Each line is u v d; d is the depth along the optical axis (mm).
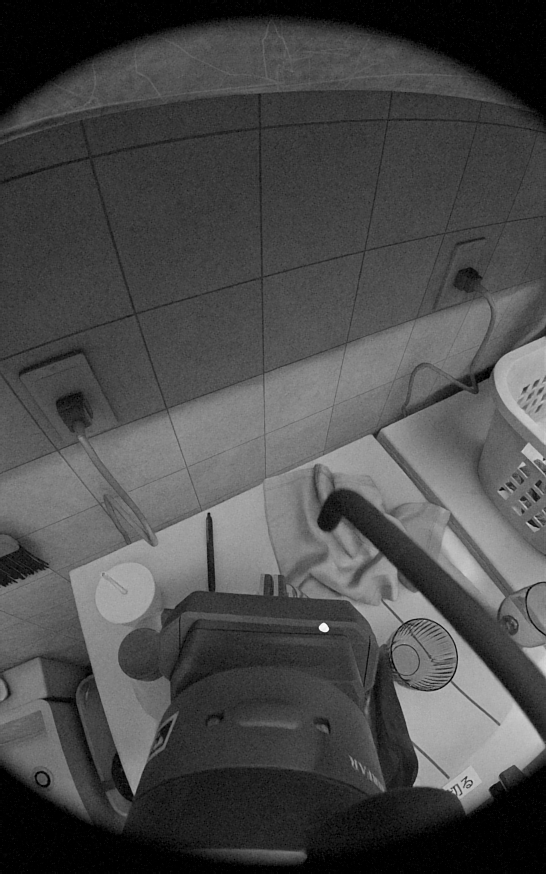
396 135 359
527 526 570
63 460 474
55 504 527
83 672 1136
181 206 321
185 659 155
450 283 585
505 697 452
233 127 289
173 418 519
